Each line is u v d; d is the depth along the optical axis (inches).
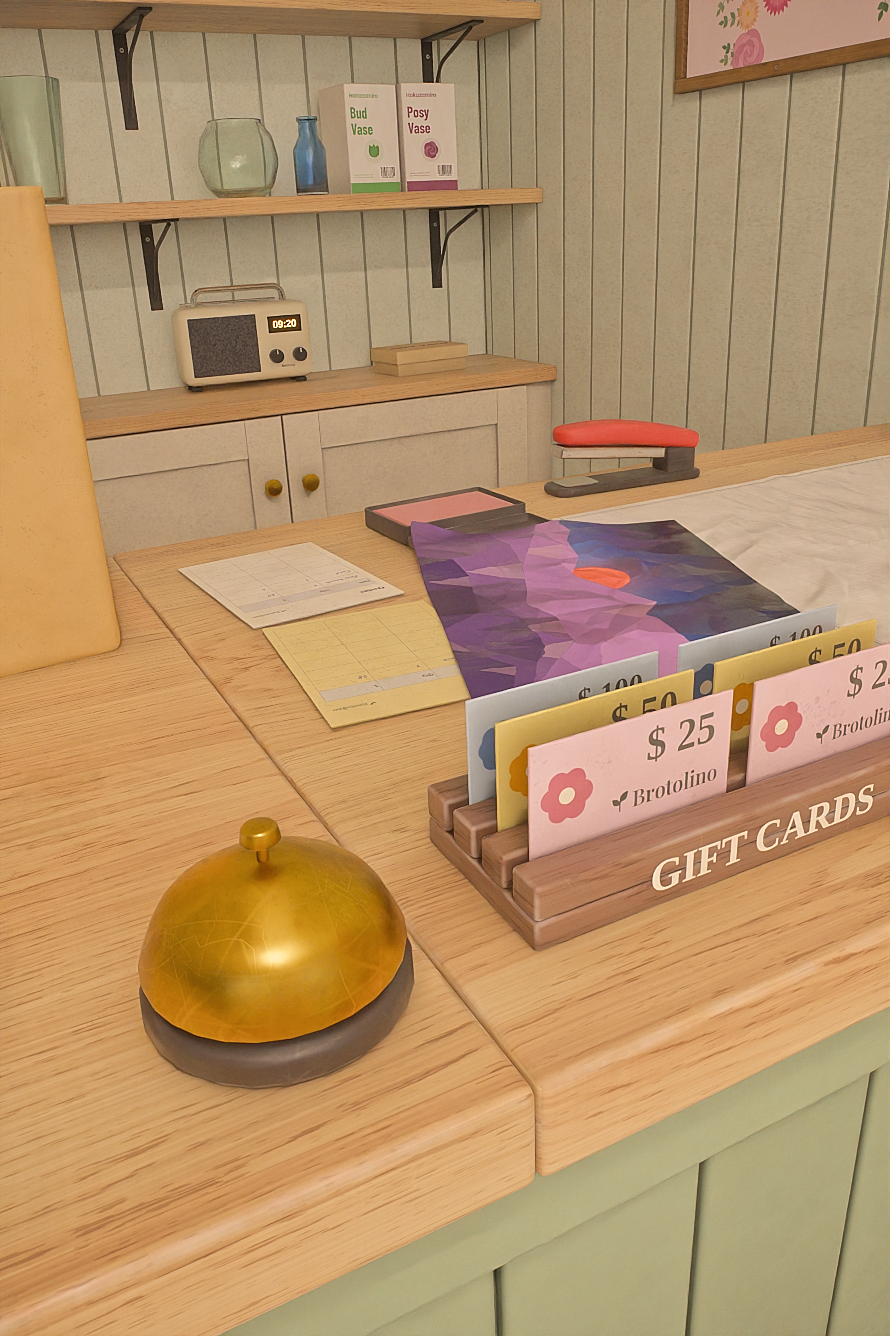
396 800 17.26
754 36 58.72
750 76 59.17
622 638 23.24
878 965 13.75
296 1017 11.26
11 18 66.38
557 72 76.07
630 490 35.74
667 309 71.14
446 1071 11.70
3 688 22.31
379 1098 11.38
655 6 65.64
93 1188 10.43
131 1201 10.27
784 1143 15.85
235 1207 10.16
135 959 13.75
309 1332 11.82
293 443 76.54
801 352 61.41
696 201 66.43
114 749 19.42
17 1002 13.06
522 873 13.44
